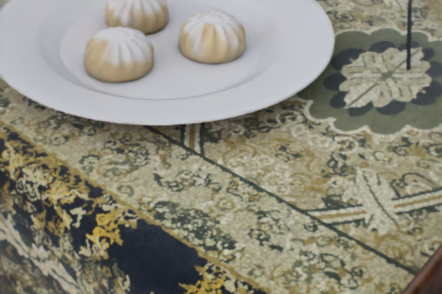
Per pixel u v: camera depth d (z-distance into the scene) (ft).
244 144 1.458
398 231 1.274
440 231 1.276
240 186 1.355
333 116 1.547
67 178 1.331
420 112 1.574
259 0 1.843
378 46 1.796
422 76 1.694
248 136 1.479
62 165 1.358
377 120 1.543
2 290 1.618
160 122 1.374
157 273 1.179
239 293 1.132
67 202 1.295
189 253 1.195
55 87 1.483
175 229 1.237
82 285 1.316
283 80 1.528
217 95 1.492
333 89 1.631
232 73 1.626
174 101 1.470
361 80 1.666
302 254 1.215
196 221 1.259
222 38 1.634
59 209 1.293
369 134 1.502
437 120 1.552
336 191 1.355
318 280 1.164
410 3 1.752
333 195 1.346
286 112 1.552
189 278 1.161
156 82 1.586
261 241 1.233
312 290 1.143
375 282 1.172
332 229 1.273
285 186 1.362
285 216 1.294
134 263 1.202
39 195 1.321
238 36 1.665
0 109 1.495
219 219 1.271
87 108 1.415
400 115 1.561
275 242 1.235
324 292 1.142
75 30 1.758
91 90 1.498
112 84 1.574
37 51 1.612
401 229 1.279
